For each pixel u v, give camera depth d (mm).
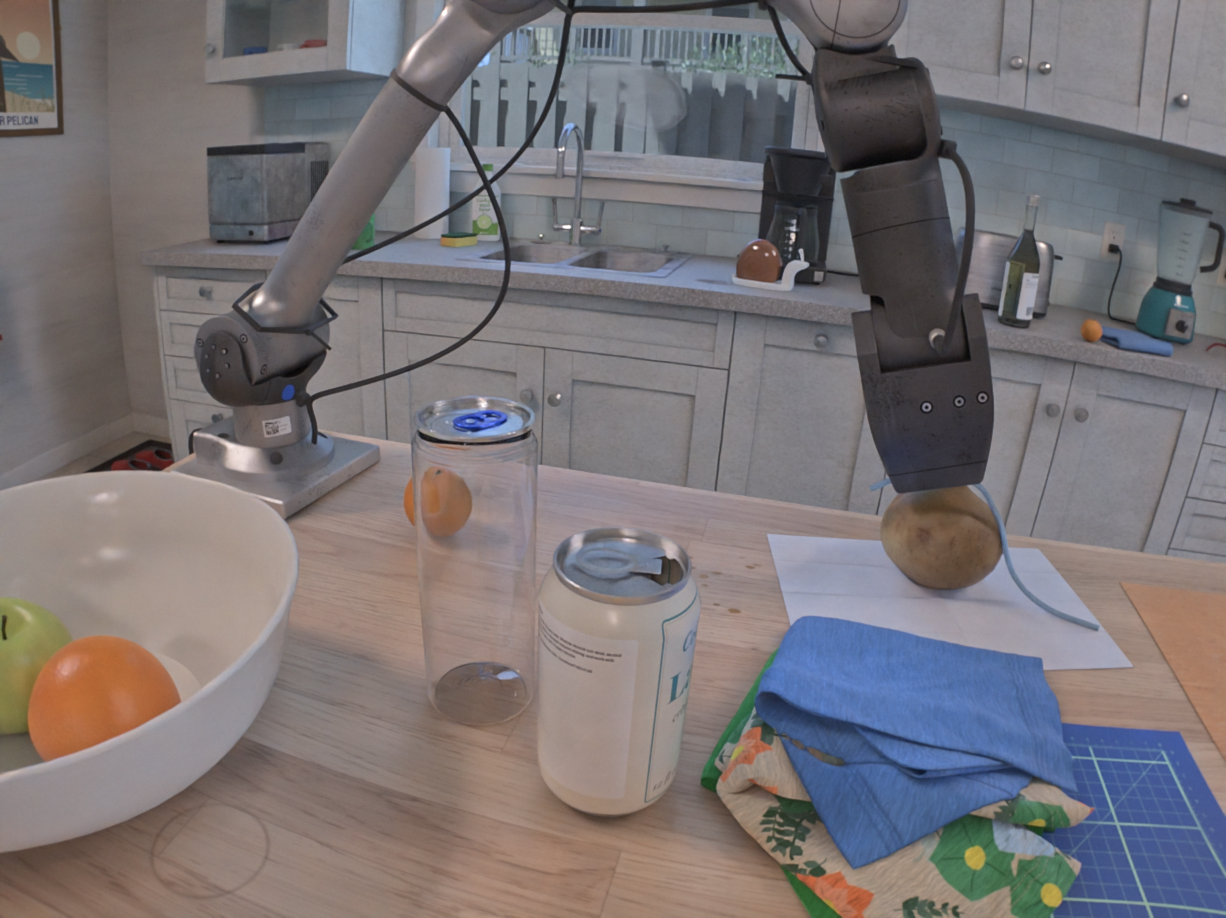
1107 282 1966
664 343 1769
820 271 1842
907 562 507
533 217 2315
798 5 400
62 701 259
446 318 1875
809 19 401
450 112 534
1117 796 321
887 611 492
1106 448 1596
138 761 227
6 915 224
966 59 1597
